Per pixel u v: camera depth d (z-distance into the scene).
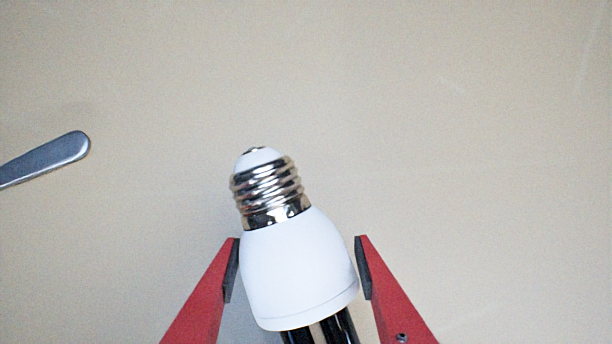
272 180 0.158
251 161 0.161
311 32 0.293
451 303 0.237
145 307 0.246
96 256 0.257
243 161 0.163
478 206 0.251
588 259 0.239
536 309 0.233
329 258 0.158
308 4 0.300
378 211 0.254
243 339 0.238
